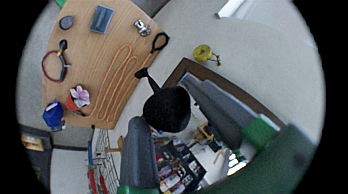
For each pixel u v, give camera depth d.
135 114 0.436
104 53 0.299
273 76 0.132
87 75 0.301
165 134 0.276
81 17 0.158
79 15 0.148
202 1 0.361
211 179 0.155
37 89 0.410
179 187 0.192
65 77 0.235
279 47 0.120
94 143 1.124
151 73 0.439
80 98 0.292
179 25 0.417
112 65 0.346
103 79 0.360
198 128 0.218
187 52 0.325
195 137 0.216
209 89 0.054
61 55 0.175
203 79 0.231
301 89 0.078
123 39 0.310
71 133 1.036
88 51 0.252
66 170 0.722
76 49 0.215
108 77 0.370
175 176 0.212
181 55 0.341
